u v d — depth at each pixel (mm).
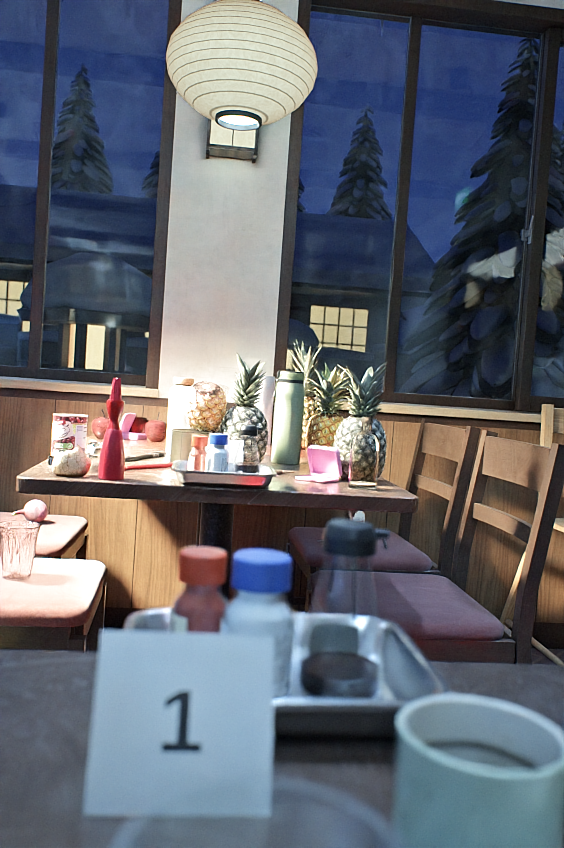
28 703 483
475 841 290
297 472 1833
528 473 1808
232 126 2098
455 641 1645
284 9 2652
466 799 290
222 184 2660
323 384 2064
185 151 2640
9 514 2455
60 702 487
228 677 393
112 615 2694
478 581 2834
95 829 355
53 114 2682
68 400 2640
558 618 2876
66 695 498
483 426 2806
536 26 2810
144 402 2668
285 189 2684
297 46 1899
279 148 2675
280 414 1991
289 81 1935
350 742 460
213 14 1859
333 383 2077
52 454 1686
